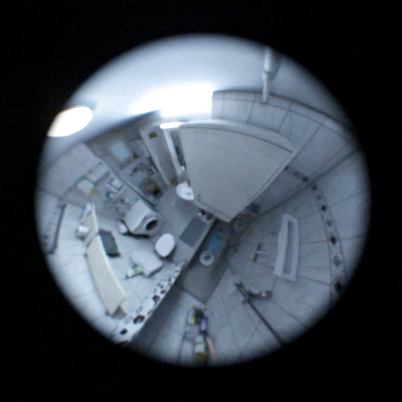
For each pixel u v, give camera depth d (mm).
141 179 2010
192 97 376
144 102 277
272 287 264
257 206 884
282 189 524
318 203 247
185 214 2141
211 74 114
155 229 1717
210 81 159
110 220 1029
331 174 184
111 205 1028
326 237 153
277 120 241
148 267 728
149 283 604
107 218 987
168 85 162
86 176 540
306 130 181
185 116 576
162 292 391
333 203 160
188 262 1067
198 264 1327
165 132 843
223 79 139
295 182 408
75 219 393
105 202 893
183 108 509
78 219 432
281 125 247
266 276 358
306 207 327
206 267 1297
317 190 269
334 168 166
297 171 353
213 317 401
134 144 1349
